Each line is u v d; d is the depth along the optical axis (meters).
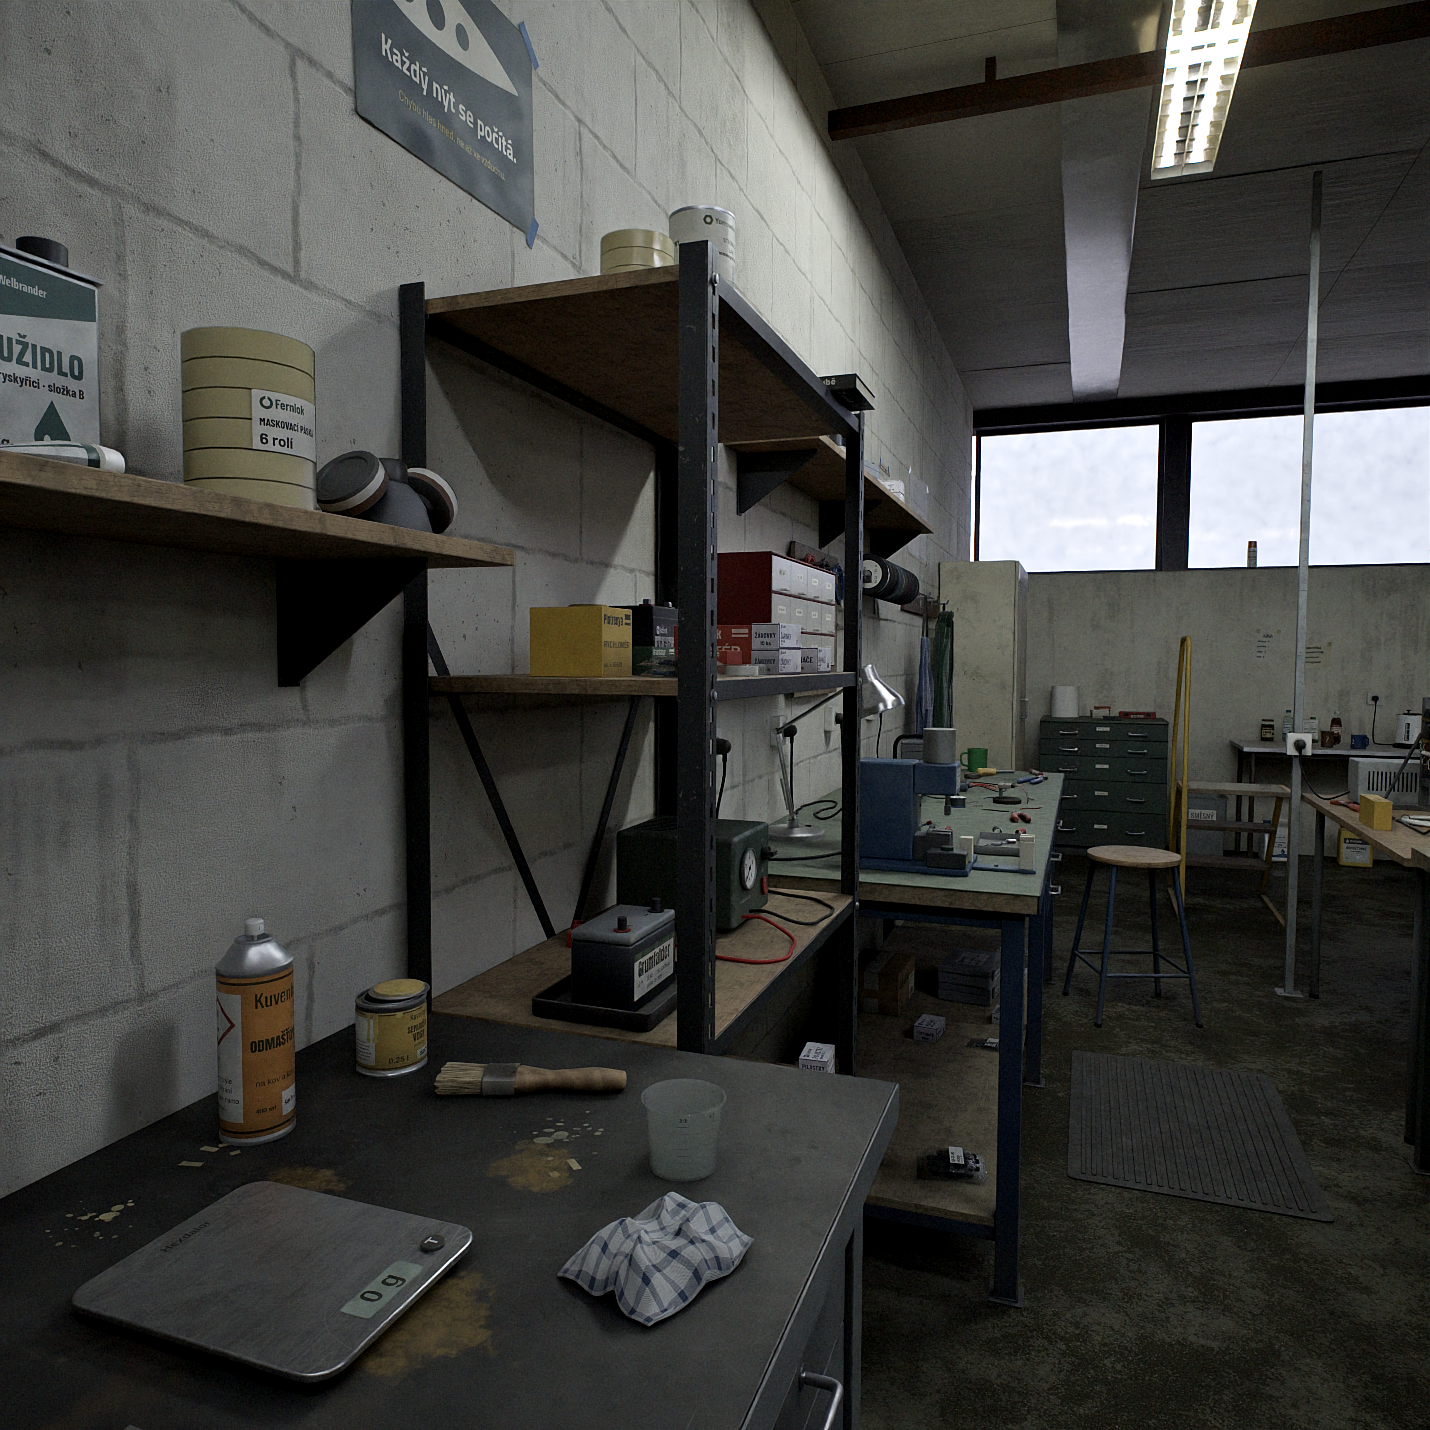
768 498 2.799
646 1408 0.601
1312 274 3.875
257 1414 0.594
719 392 1.657
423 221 1.339
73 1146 0.901
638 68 1.950
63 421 0.789
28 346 0.763
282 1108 0.937
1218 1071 3.250
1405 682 6.667
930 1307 2.068
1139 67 2.990
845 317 3.614
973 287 5.078
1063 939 4.793
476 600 1.474
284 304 1.112
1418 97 3.345
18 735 0.846
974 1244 2.292
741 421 1.859
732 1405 0.603
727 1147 0.922
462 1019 1.244
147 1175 0.867
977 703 5.940
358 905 1.249
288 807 1.135
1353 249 4.571
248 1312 0.659
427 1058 1.122
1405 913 5.319
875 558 3.486
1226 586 7.004
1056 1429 1.742
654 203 2.035
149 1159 0.895
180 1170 0.876
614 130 1.859
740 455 2.551
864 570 3.437
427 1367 0.634
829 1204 0.826
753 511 2.677
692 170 2.221
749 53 2.563
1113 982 4.158
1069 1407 1.793
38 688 0.861
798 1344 0.695
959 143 3.662
